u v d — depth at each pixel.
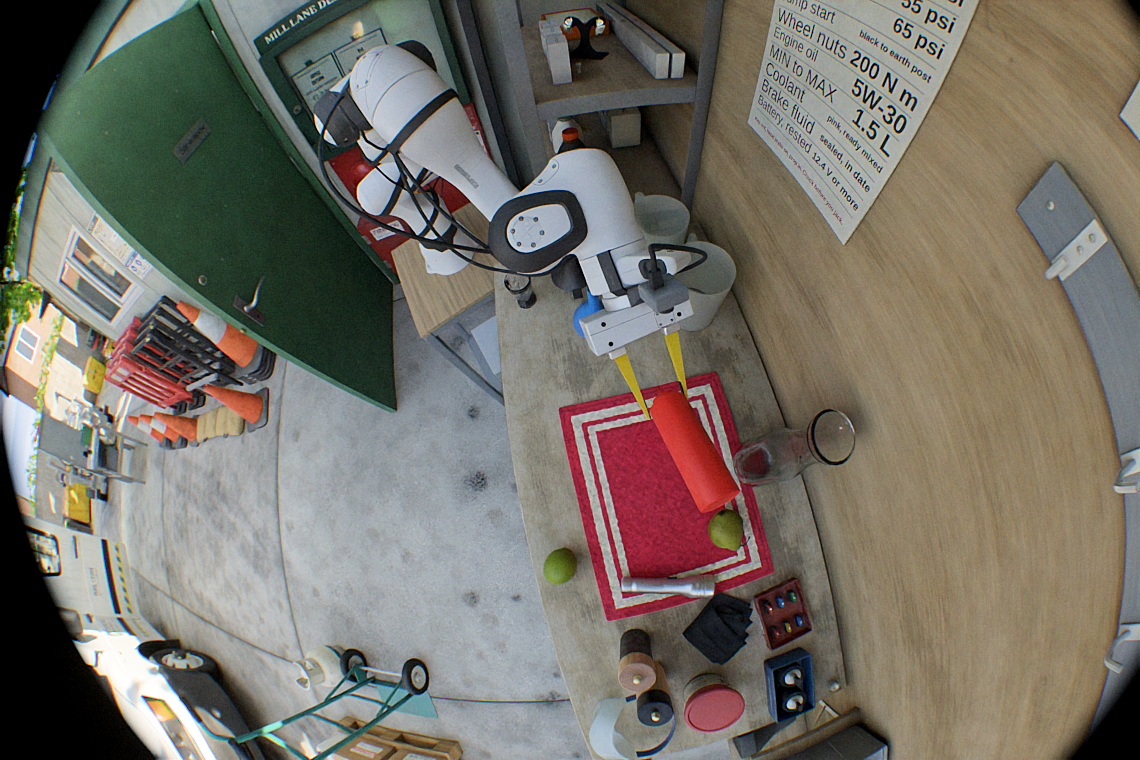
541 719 0.945
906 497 0.326
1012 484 0.165
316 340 1.084
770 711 0.380
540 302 0.798
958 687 0.137
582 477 0.627
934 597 0.243
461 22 0.821
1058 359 0.121
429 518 1.380
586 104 0.583
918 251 0.270
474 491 1.442
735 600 0.512
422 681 0.946
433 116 0.316
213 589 0.950
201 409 1.589
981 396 0.213
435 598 1.210
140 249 0.275
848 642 0.419
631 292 0.381
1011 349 0.173
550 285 0.817
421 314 0.894
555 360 0.735
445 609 1.189
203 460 1.400
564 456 0.649
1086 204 0.066
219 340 1.321
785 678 0.394
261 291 0.794
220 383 1.695
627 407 0.682
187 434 1.367
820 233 0.434
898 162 0.257
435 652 1.080
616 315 0.418
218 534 1.168
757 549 0.552
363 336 1.469
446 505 1.411
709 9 0.422
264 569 1.138
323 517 1.341
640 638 0.456
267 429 1.547
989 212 0.170
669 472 0.626
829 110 0.323
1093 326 0.079
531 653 1.112
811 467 0.575
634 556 0.561
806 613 0.472
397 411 1.610
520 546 1.337
